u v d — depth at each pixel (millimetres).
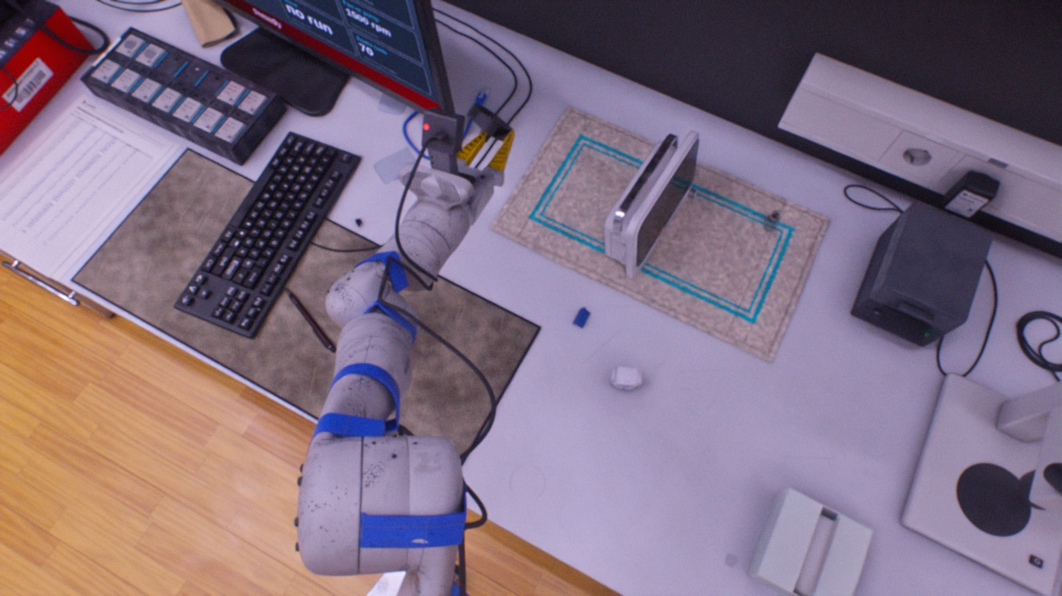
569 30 1259
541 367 1075
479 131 1242
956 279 1009
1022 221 1050
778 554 928
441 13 1344
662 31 1156
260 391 1056
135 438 1762
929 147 1015
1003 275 1145
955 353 1092
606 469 1017
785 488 1010
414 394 1054
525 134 1241
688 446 1031
